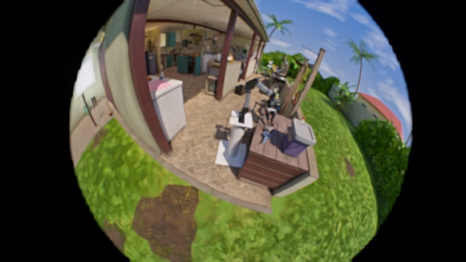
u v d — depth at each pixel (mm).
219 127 1948
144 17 218
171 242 495
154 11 708
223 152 1557
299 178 835
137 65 444
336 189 1323
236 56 6787
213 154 1508
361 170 1816
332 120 3919
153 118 842
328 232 694
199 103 2388
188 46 3279
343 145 2588
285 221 938
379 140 1814
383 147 1444
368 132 2736
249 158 878
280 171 873
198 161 1362
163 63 3993
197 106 2284
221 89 2381
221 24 2900
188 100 2394
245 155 1567
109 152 807
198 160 1373
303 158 841
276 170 879
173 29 3345
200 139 1650
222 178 1275
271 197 1188
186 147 1470
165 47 3719
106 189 425
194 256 448
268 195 1204
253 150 802
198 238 638
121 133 1175
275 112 928
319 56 922
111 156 799
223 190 1155
